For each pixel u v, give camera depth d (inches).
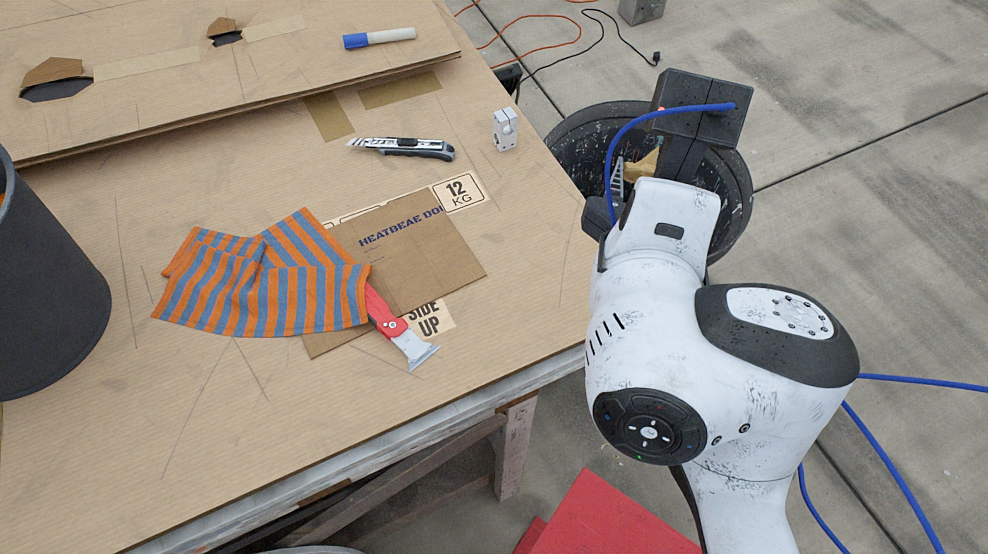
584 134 64.04
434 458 41.57
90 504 30.47
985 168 91.90
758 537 15.93
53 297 30.94
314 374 34.37
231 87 43.69
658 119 17.68
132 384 33.86
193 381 34.02
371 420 32.97
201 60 45.25
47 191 41.01
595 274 18.92
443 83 47.40
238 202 40.80
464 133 44.58
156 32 46.87
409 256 38.55
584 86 100.00
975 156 93.18
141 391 33.66
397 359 34.95
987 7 113.50
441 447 40.67
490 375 34.34
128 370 34.30
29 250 28.94
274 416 33.03
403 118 45.28
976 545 63.56
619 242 18.24
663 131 17.76
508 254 38.96
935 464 67.98
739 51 105.45
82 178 41.67
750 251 82.98
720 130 17.62
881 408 71.36
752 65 103.54
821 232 84.92
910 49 106.57
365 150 43.51
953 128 96.33
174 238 39.15
